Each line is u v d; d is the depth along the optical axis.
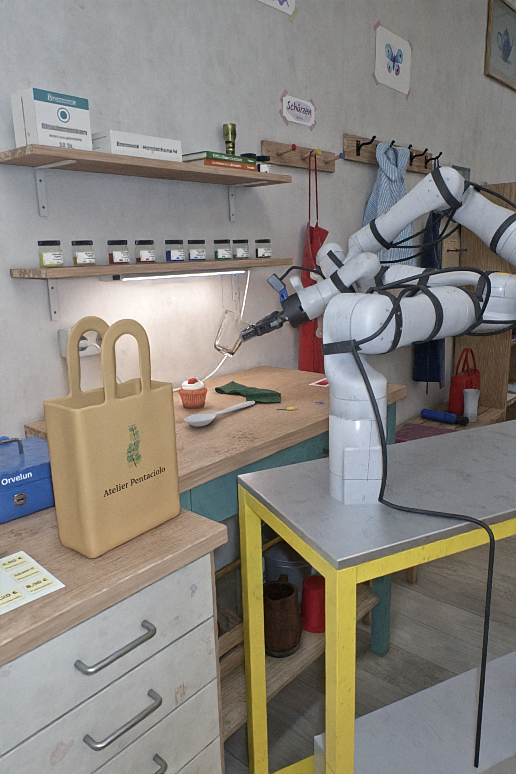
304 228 2.146
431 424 2.881
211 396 1.626
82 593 0.765
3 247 1.326
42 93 1.213
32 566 0.832
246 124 1.851
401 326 0.874
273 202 1.998
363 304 0.850
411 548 0.815
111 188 1.516
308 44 2.024
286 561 1.755
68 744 0.777
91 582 0.790
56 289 1.438
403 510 0.892
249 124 1.861
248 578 1.077
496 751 1.141
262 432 1.292
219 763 1.031
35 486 1.001
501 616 2.066
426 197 1.296
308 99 2.064
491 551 0.836
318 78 2.090
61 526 0.878
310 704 1.690
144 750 0.886
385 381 0.903
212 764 1.017
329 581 0.786
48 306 1.428
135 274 1.456
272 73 1.909
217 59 1.726
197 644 0.945
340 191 2.286
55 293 1.431
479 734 0.910
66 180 1.419
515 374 3.683
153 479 0.924
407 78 2.545
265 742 1.175
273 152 1.935
